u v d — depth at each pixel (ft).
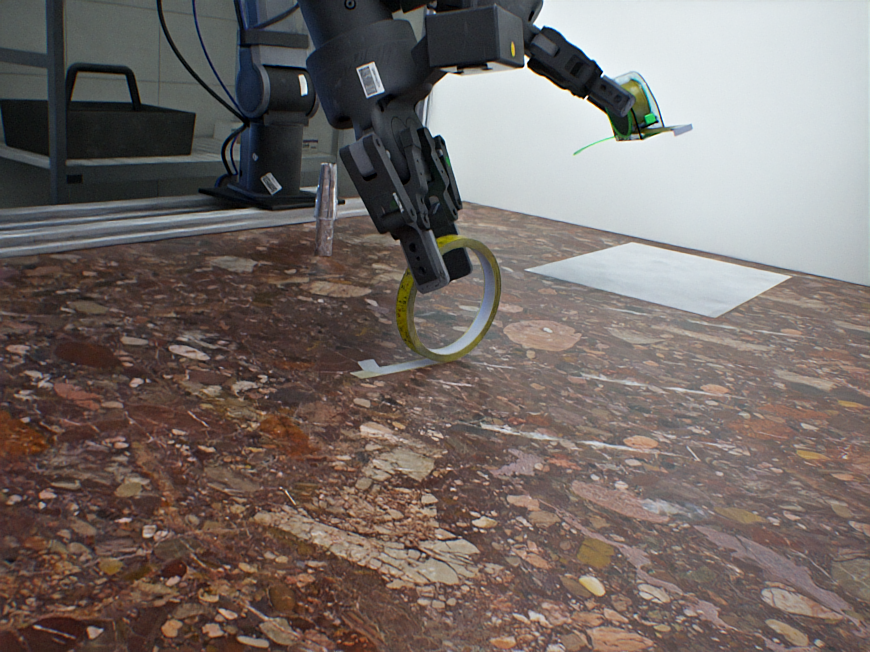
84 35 7.715
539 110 4.144
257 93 3.263
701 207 3.781
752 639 1.118
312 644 1.016
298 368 1.883
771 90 3.531
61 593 1.056
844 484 1.610
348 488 1.389
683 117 3.756
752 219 3.666
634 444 1.683
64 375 1.706
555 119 4.105
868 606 1.222
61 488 1.293
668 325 2.557
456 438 1.620
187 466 1.401
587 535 1.328
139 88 8.315
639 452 1.649
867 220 3.414
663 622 1.133
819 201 3.502
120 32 7.998
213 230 3.076
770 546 1.356
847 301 3.144
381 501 1.360
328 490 1.375
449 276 1.857
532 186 4.239
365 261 2.928
